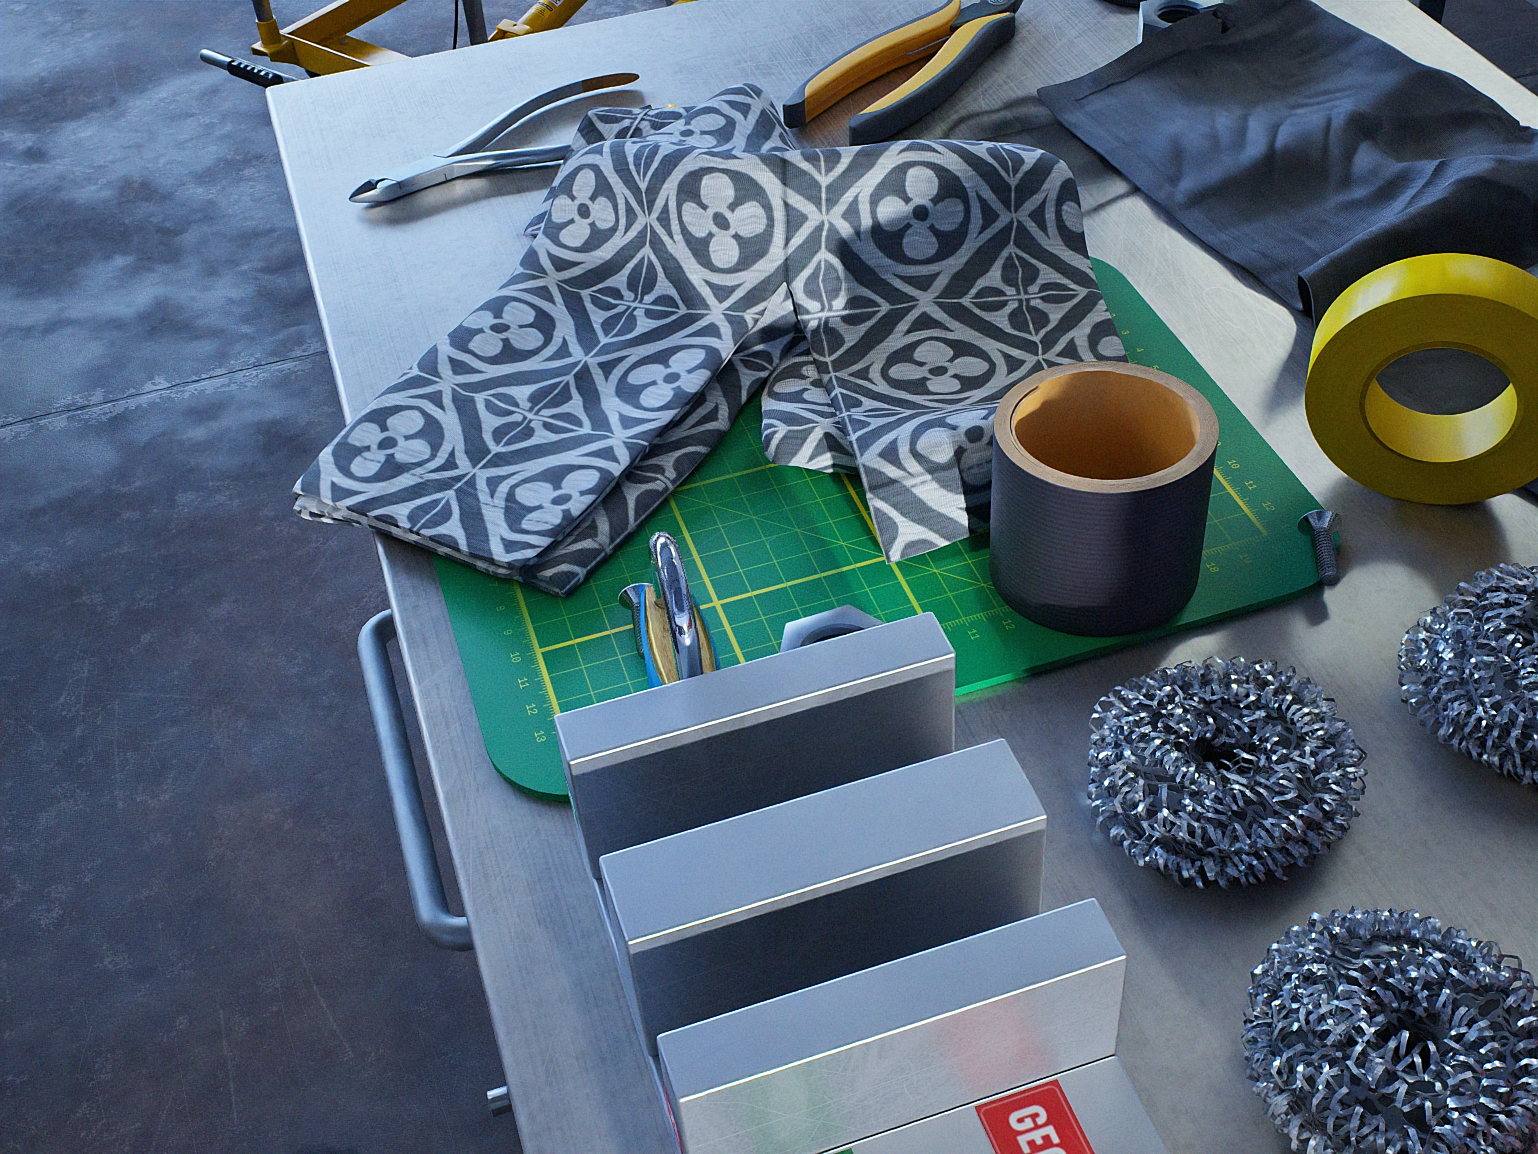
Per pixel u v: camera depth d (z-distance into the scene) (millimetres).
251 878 1493
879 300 563
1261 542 494
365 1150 1305
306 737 1605
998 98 686
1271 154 624
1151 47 683
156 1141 1320
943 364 549
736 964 366
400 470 526
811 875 359
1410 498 505
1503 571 484
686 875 361
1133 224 618
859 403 526
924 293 564
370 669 606
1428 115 640
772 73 711
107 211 2288
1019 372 543
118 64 2585
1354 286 485
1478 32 2430
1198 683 435
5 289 2168
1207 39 683
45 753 1609
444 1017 1384
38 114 2488
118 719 1635
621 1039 394
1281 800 409
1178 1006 392
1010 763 377
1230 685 436
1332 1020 356
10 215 2294
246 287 2142
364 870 1492
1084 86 681
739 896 356
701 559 501
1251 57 683
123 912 1475
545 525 501
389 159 678
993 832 365
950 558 496
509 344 566
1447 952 369
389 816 1533
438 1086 1340
